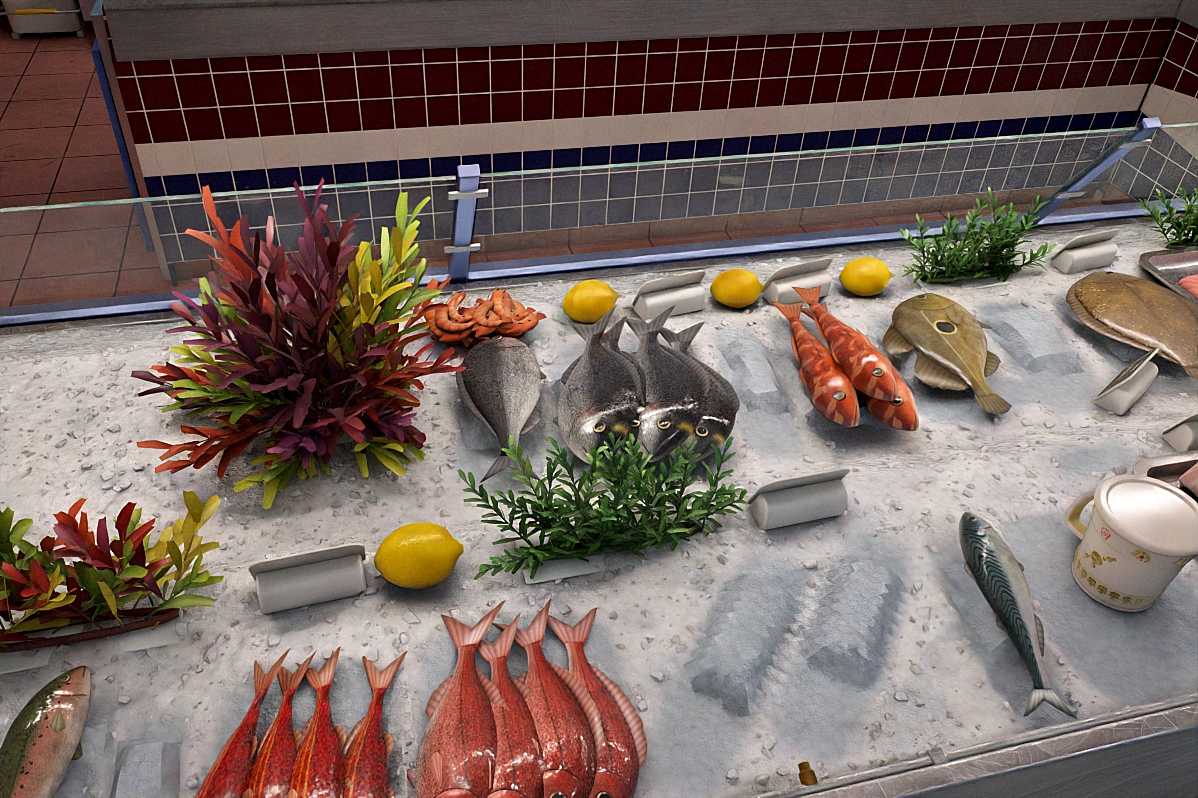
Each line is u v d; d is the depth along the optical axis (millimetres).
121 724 787
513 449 921
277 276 1135
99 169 3706
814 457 1133
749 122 3271
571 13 2894
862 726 819
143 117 2759
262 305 1092
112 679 814
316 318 1009
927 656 878
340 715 804
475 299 1428
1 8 4648
